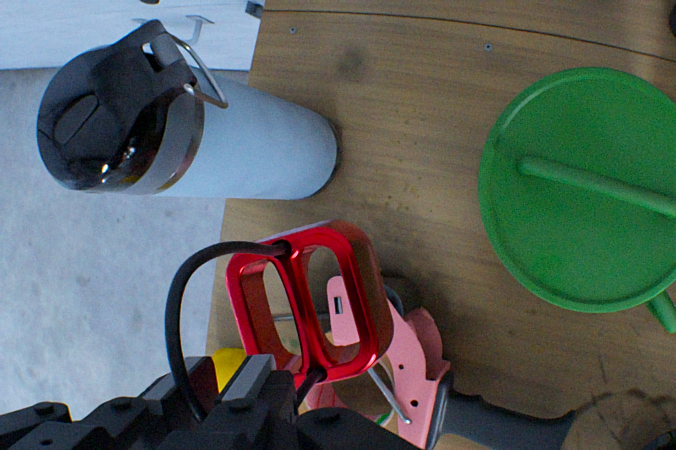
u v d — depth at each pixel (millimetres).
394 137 433
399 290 388
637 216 260
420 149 426
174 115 243
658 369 356
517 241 287
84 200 1756
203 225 1549
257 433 89
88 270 1761
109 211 1704
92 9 867
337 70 450
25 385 1993
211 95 273
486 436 370
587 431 379
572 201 274
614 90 261
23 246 1929
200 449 73
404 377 374
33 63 1702
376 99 438
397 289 386
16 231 1948
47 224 1852
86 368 1800
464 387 419
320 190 444
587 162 269
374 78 437
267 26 474
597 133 266
